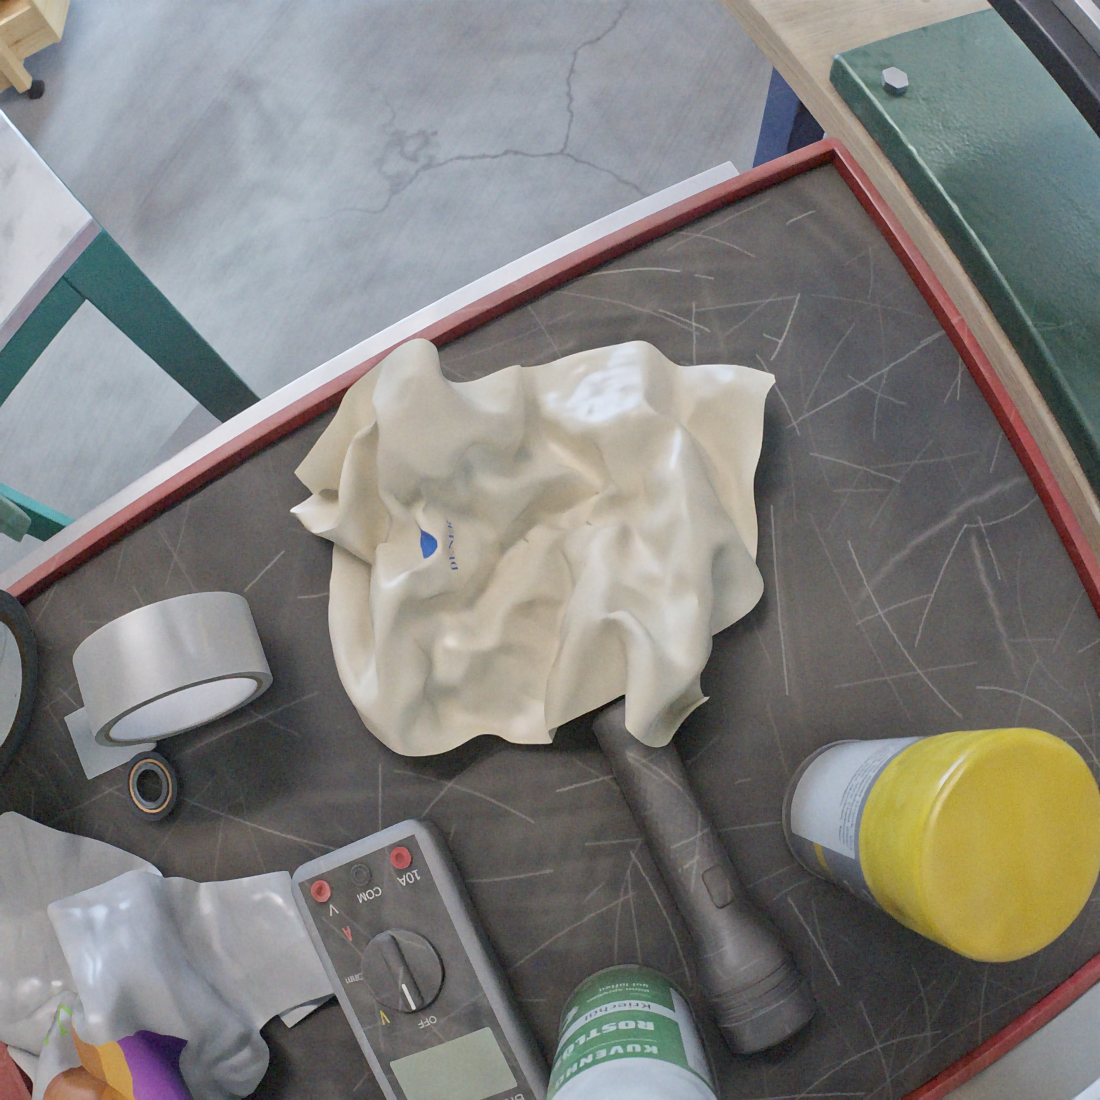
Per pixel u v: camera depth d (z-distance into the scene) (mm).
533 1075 362
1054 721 408
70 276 483
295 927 394
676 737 418
